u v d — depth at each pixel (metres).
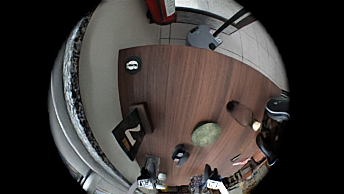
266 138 0.148
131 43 0.254
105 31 0.107
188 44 0.639
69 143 0.072
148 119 0.175
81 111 0.080
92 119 0.132
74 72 0.056
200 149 0.225
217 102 0.171
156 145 0.227
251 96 0.156
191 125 0.195
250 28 0.425
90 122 0.124
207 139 0.186
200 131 0.178
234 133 0.200
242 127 0.192
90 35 0.070
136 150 0.127
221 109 0.176
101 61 0.139
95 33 0.081
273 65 0.521
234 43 0.641
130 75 0.164
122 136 0.102
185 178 0.327
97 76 0.139
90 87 0.122
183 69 0.154
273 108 0.101
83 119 0.084
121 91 0.178
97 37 0.093
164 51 0.144
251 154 0.266
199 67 0.150
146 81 0.167
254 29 0.392
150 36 0.441
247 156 0.268
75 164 0.060
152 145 0.229
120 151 0.242
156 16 0.263
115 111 0.232
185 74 0.157
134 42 0.274
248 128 0.193
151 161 0.230
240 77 0.145
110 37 0.136
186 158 0.173
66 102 0.066
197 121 0.190
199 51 0.139
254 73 0.133
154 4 0.161
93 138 0.102
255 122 0.082
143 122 0.175
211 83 0.159
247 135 0.204
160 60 0.151
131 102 0.185
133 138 0.129
